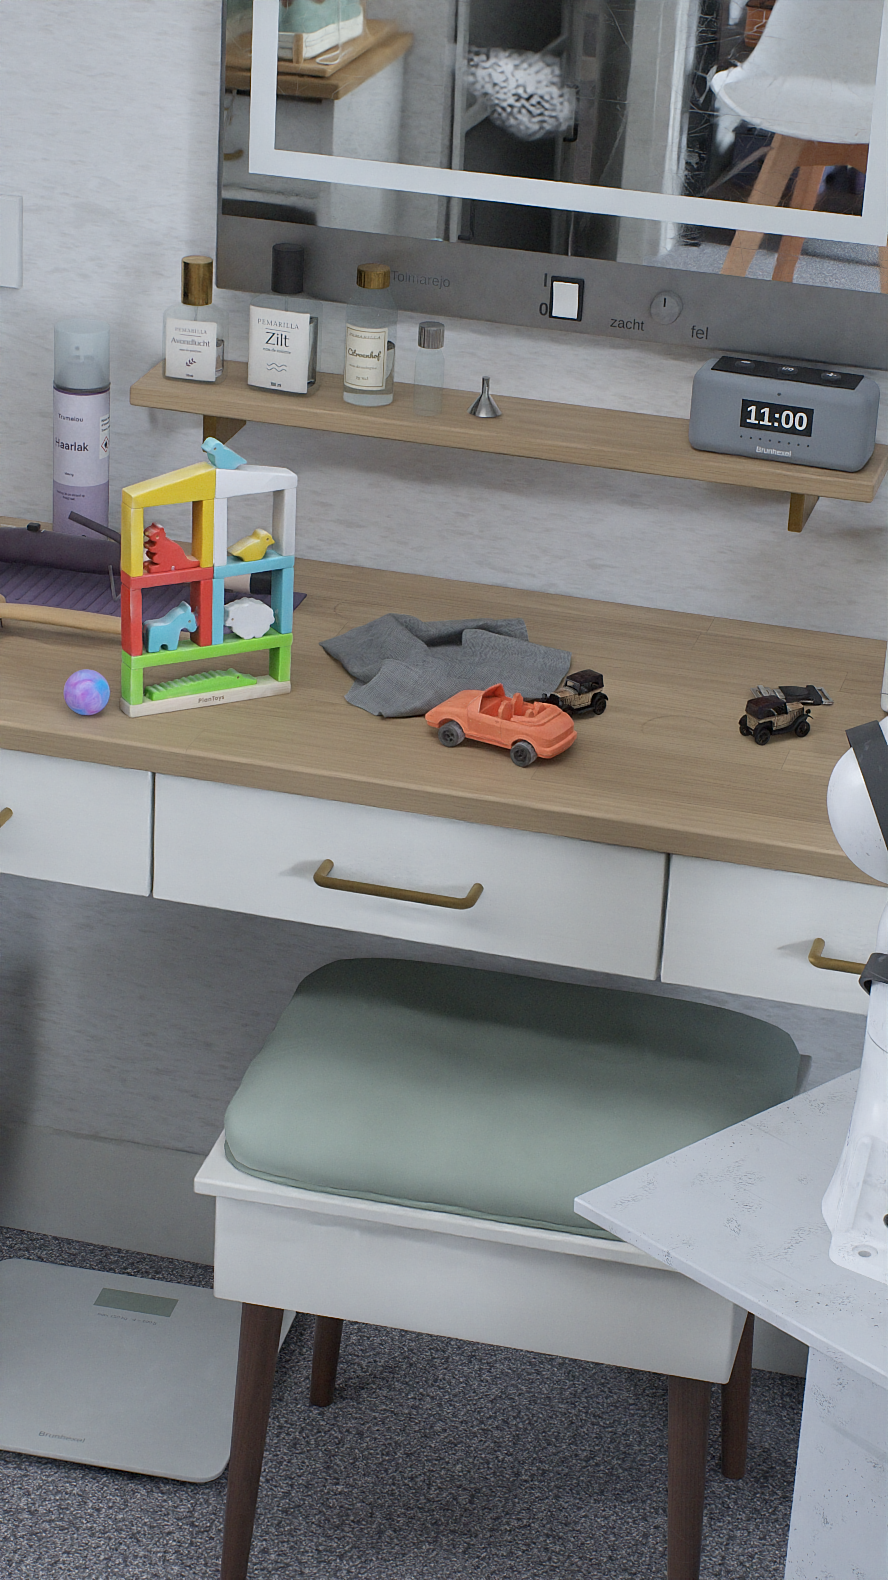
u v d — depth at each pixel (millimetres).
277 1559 2965
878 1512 2373
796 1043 3143
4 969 3335
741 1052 2850
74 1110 3376
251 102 2896
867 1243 2285
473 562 3045
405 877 2667
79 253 3030
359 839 2664
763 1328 3253
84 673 2699
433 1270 2728
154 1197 3376
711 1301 2681
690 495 2968
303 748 2676
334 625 2919
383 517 3051
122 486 3106
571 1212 2659
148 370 3056
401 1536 3004
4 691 2750
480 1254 2712
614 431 2897
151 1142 3367
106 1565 2946
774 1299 2235
